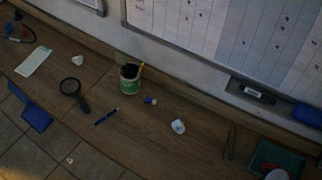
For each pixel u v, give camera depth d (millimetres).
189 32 733
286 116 590
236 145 761
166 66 912
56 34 1202
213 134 804
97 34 1062
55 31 1219
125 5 828
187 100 917
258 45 608
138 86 933
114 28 967
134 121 860
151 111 889
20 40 1160
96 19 1004
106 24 983
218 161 725
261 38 592
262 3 540
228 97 808
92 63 1065
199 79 846
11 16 1318
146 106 906
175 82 904
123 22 879
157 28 804
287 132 700
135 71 958
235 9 596
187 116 866
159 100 923
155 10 765
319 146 627
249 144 757
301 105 582
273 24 549
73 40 1170
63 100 927
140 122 857
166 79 925
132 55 998
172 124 827
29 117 1908
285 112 608
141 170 722
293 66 568
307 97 581
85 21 1060
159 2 737
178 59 853
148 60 955
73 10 1068
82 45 1145
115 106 908
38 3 1232
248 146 752
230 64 703
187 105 901
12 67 1047
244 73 688
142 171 719
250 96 663
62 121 859
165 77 922
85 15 1035
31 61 1073
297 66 559
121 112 889
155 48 892
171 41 799
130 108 901
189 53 776
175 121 825
